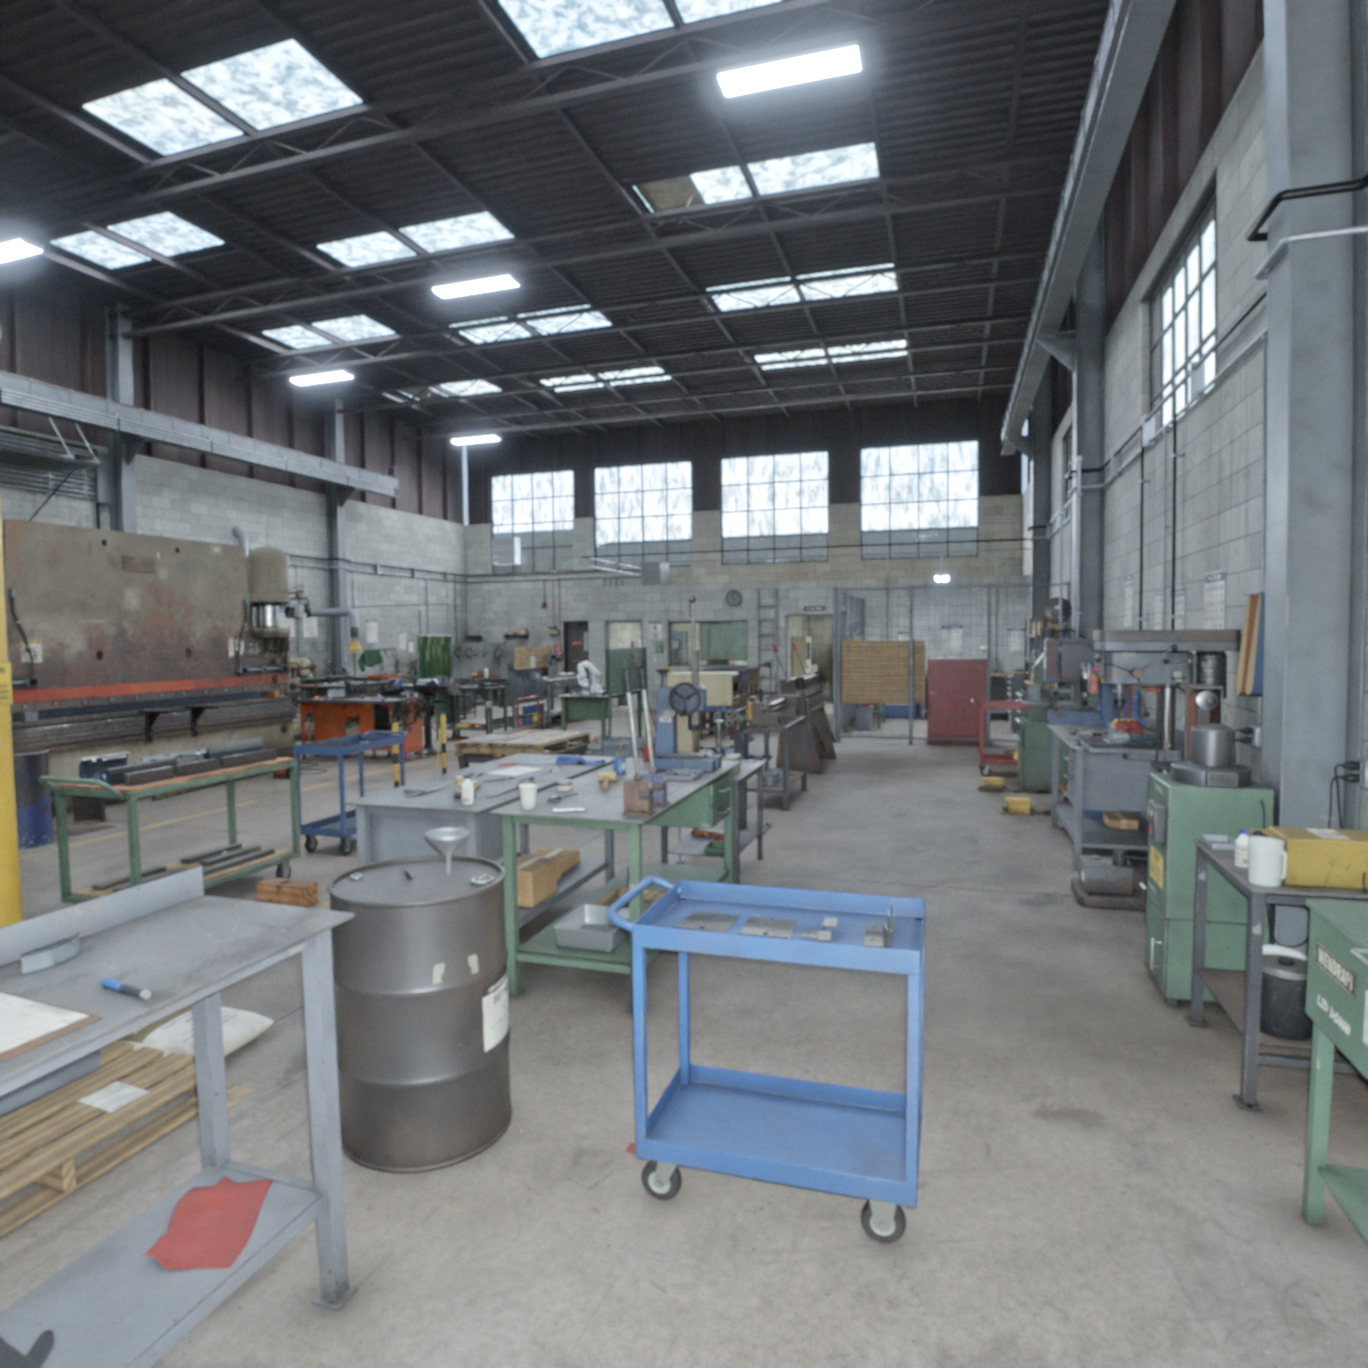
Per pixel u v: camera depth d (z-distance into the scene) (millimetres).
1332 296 3511
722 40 7823
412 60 8016
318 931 1985
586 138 9371
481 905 2731
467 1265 2233
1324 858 2857
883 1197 2246
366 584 20251
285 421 17862
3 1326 1635
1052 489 14192
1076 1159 2654
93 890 4958
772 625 17993
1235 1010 3152
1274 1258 2186
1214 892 3656
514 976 3971
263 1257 1887
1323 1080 2287
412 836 4164
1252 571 4781
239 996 3960
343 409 18713
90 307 13629
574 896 5497
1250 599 4294
